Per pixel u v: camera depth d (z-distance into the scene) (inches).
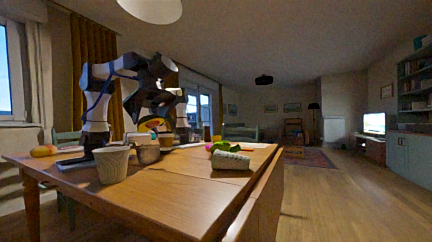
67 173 17.42
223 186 12.96
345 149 135.89
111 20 64.74
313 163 94.40
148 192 12.12
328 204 48.19
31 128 51.34
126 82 80.48
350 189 58.27
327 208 46.01
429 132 58.23
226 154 17.19
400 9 61.89
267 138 219.28
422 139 56.57
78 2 54.93
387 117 106.22
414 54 65.42
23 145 49.76
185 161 21.78
